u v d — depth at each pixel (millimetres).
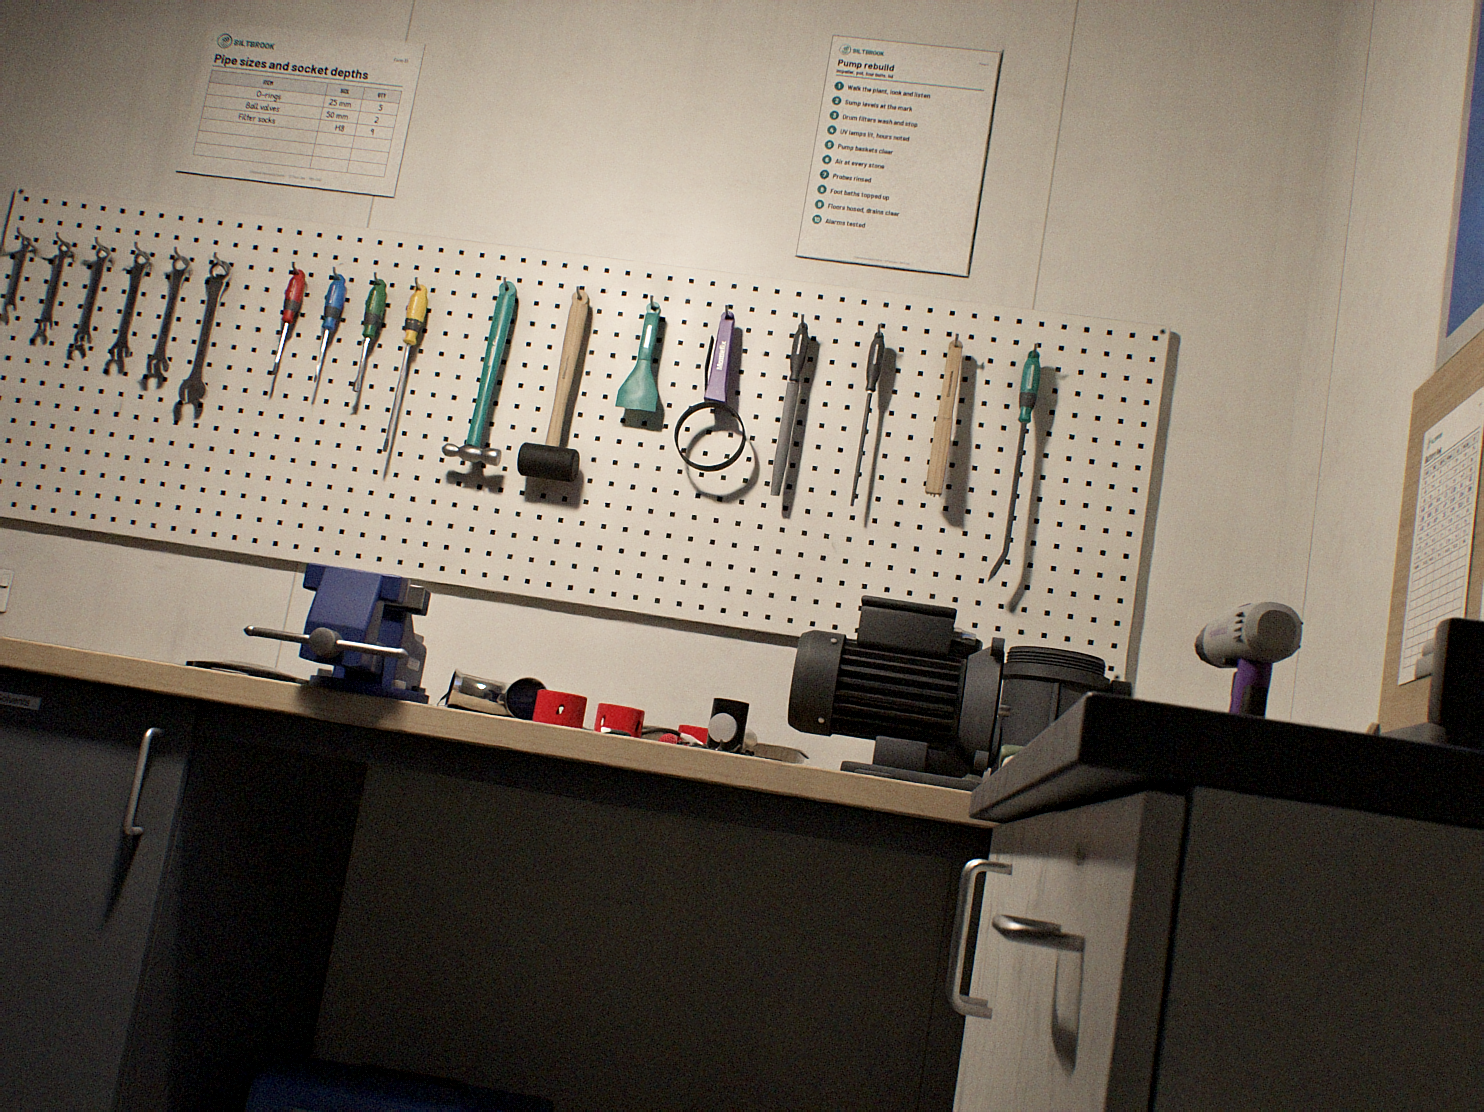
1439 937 683
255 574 2919
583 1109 2709
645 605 2811
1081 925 868
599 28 3021
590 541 2840
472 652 2854
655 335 2842
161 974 2147
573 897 2767
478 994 2758
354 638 2013
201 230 3013
